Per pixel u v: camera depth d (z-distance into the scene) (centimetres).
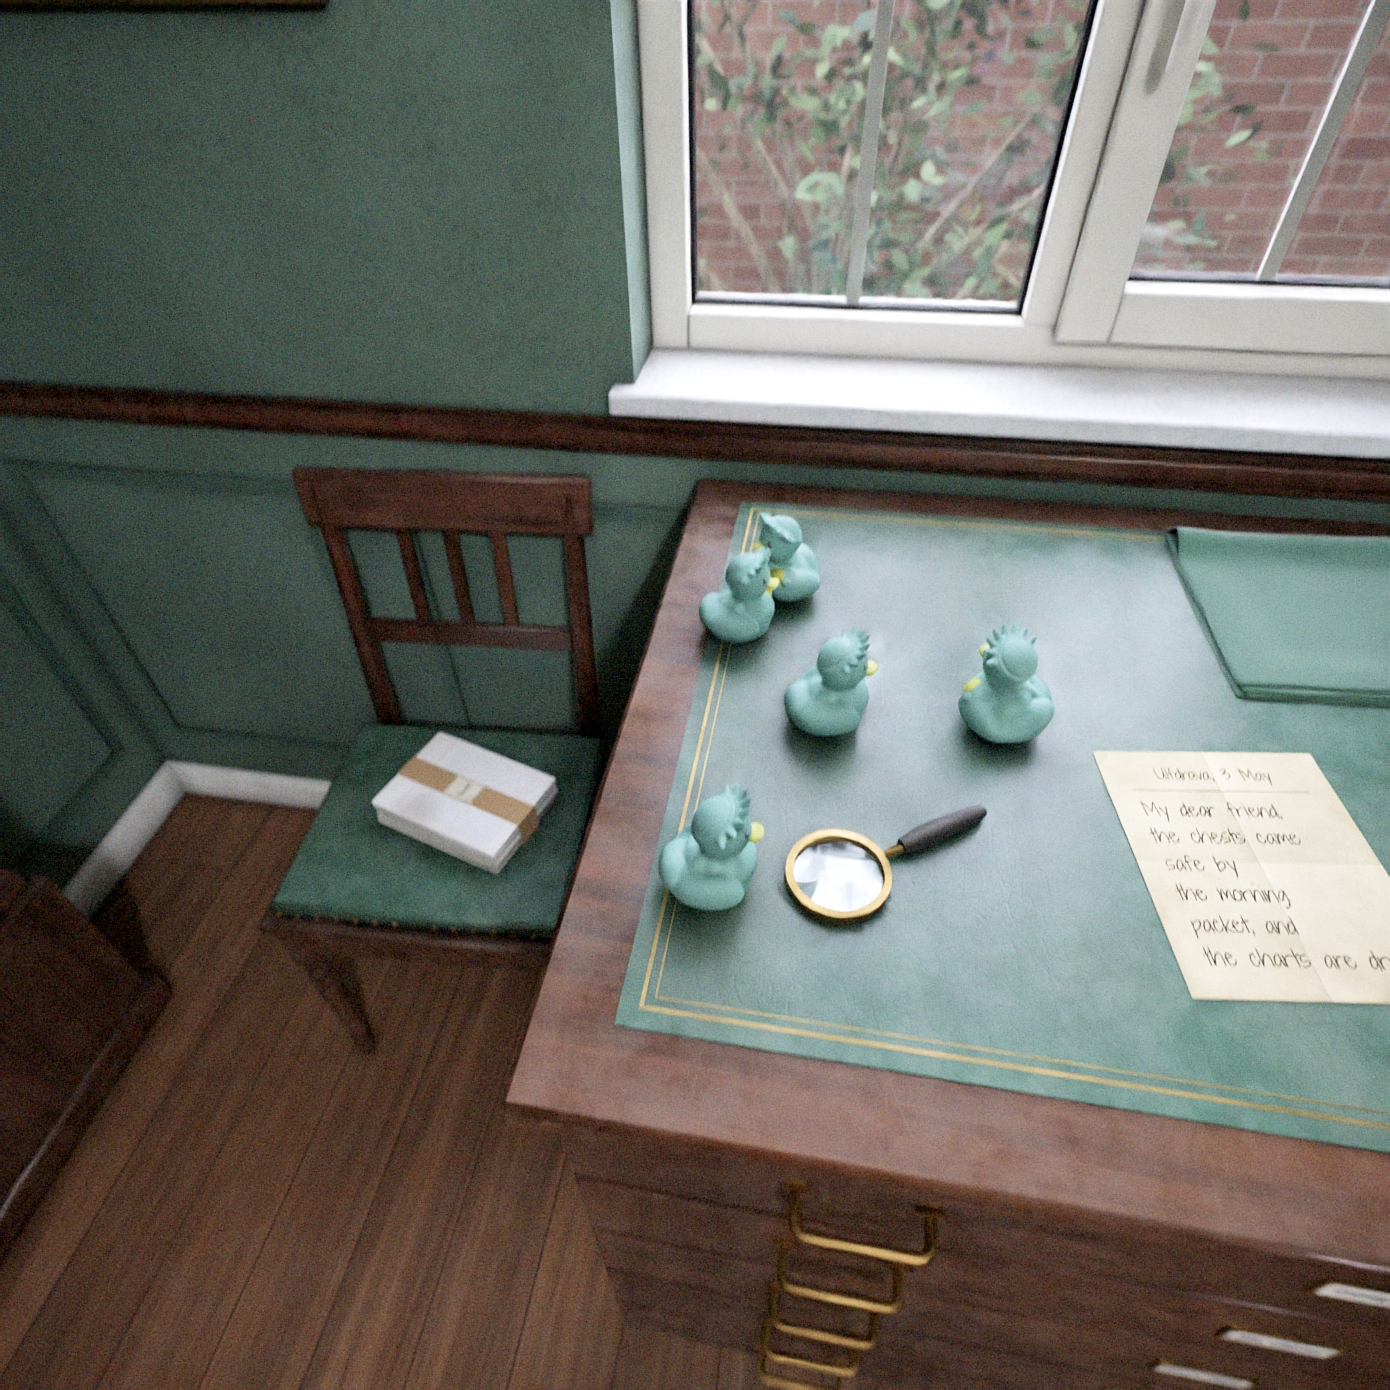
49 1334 124.4
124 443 132.8
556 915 117.2
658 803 76.2
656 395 109.0
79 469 137.2
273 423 123.4
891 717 82.7
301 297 111.2
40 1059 134.6
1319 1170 53.8
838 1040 60.5
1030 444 106.4
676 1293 95.1
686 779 78.0
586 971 64.9
